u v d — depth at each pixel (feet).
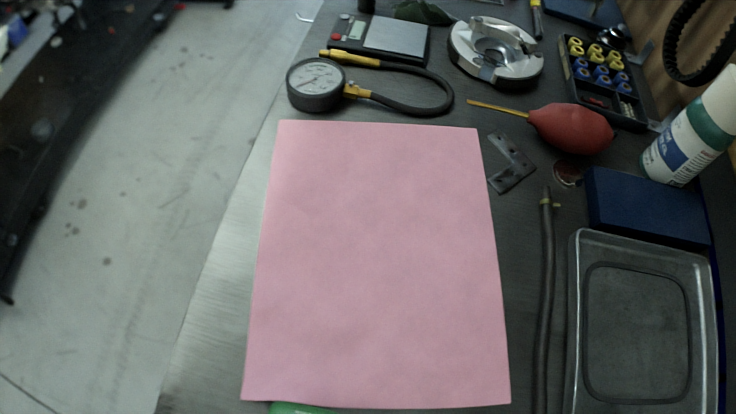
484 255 1.091
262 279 1.029
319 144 1.254
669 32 1.236
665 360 0.925
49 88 4.296
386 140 1.273
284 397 0.855
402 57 1.430
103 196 4.209
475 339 0.973
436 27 1.602
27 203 3.600
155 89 5.086
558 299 1.033
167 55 5.454
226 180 4.390
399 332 0.977
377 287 1.034
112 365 3.287
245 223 1.109
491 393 0.903
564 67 1.499
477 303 1.021
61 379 3.132
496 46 1.542
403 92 1.388
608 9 1.798
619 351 0.946
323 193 1.166
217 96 5.030
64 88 4.288
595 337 0.968
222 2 5.958
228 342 0.942
